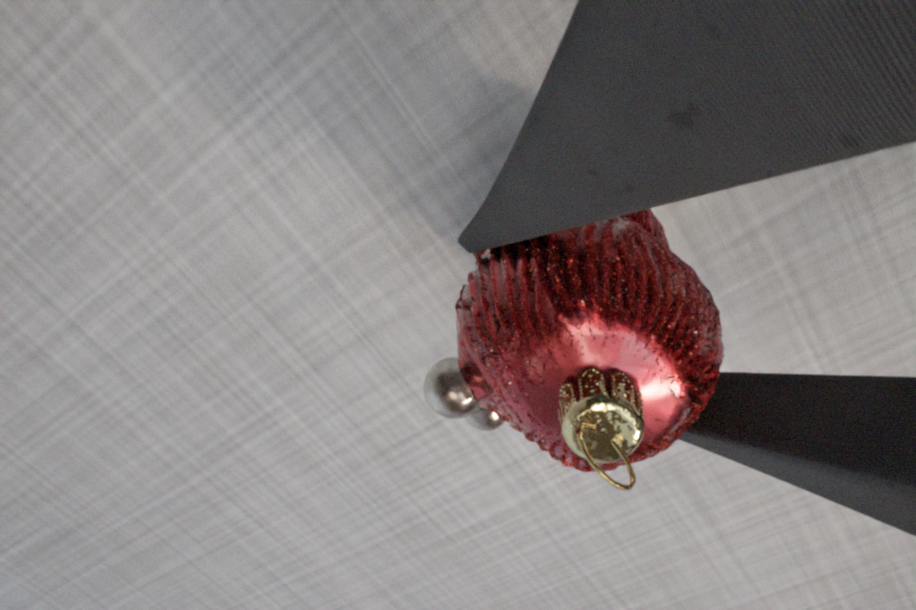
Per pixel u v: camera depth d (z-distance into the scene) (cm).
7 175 18.0
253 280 19.2
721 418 10.9
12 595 27.8
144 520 24.9
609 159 6.0
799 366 19.6
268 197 17.9
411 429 21.8
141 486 24.0
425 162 17.1
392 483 23.1
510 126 16.5
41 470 23.9
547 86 5.7
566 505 23.1
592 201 6.8
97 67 16.4
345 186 17.6
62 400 22.1
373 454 22.4
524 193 7.6
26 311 20.3
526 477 22.5
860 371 19.5
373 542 24.7
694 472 22.0
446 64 15.8
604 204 6.7
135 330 20.4
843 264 17.8
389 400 21.2
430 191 17.5
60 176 17.9
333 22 15.5
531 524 23.7
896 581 24.1
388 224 18.1
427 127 16.6
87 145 17.4
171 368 21.1
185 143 17.2
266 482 23.4
